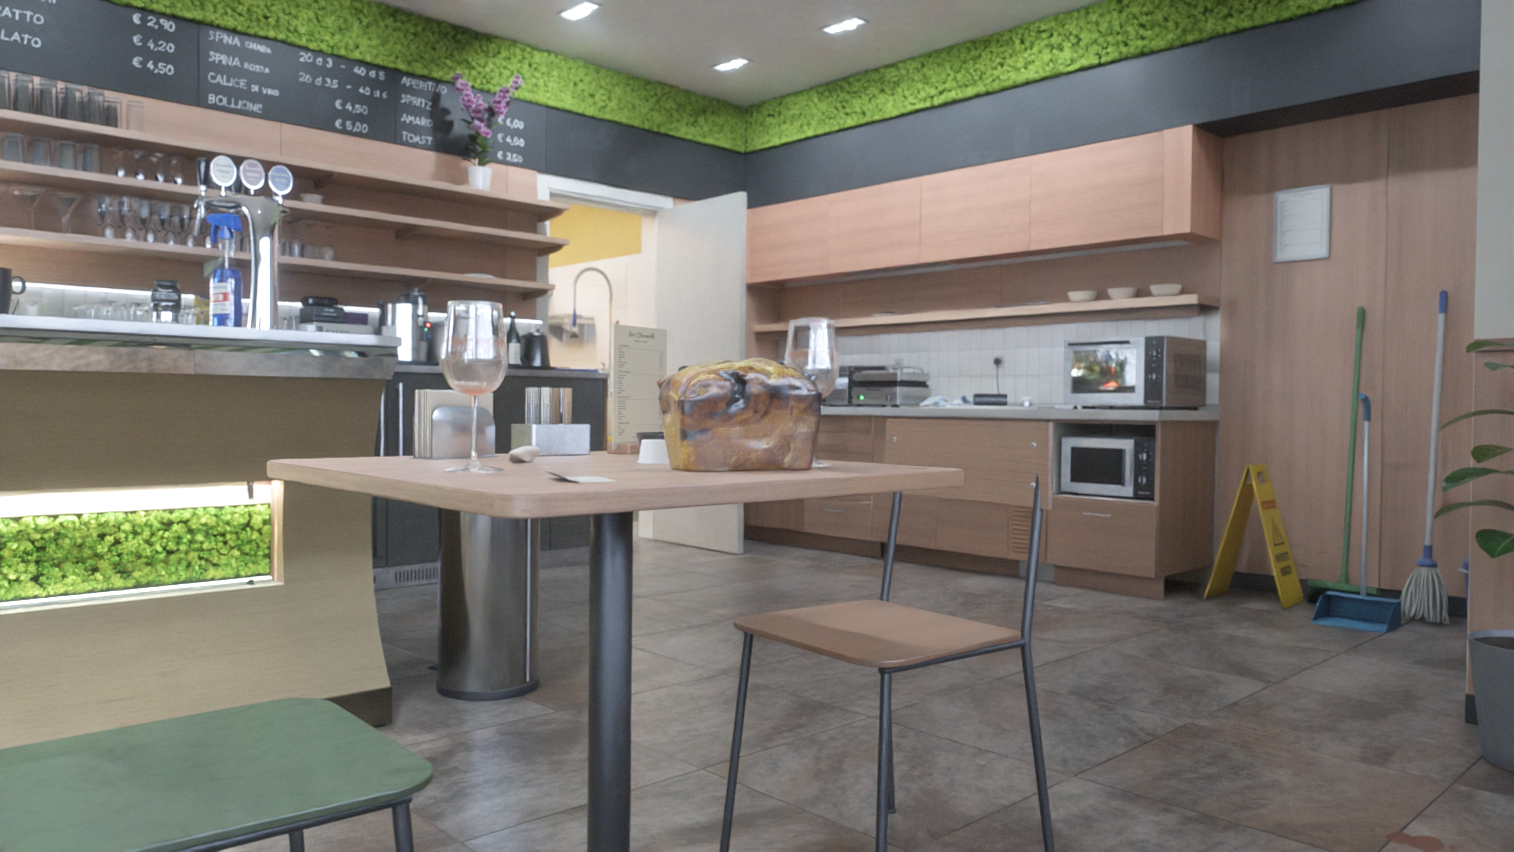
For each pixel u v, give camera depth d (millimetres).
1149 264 5200
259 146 4771
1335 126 4574
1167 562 4623
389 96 5183
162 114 4496
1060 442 4967
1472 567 2788
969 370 5991
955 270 6051
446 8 5180
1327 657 3534
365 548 2752
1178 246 5093
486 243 5571
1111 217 4985
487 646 2908
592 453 1761
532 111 5743
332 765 1094
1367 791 2287
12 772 1063
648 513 6514
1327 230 4590
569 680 3135
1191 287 5047
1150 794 2255
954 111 5648
